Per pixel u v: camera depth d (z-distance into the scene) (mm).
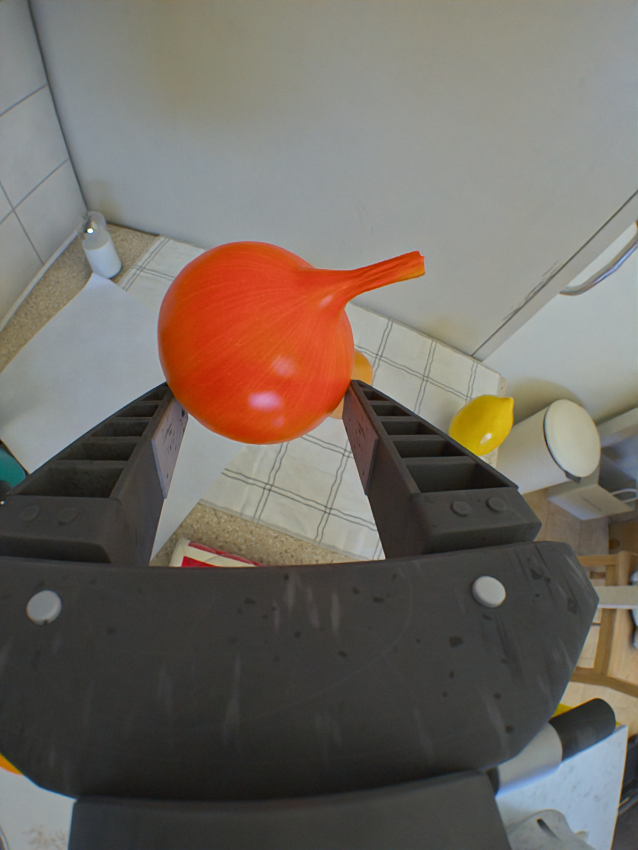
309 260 395
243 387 100
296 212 338
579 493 1303
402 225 314
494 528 72
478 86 178
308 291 104
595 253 256
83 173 339
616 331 851
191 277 99
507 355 1135
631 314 778
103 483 81
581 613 51
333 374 114
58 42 181
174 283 104
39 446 301
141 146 295
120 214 396
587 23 108
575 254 268
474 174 242
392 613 51
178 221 389
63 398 329
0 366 324
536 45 136
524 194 240
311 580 55
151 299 383
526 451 1154
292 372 102
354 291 108
